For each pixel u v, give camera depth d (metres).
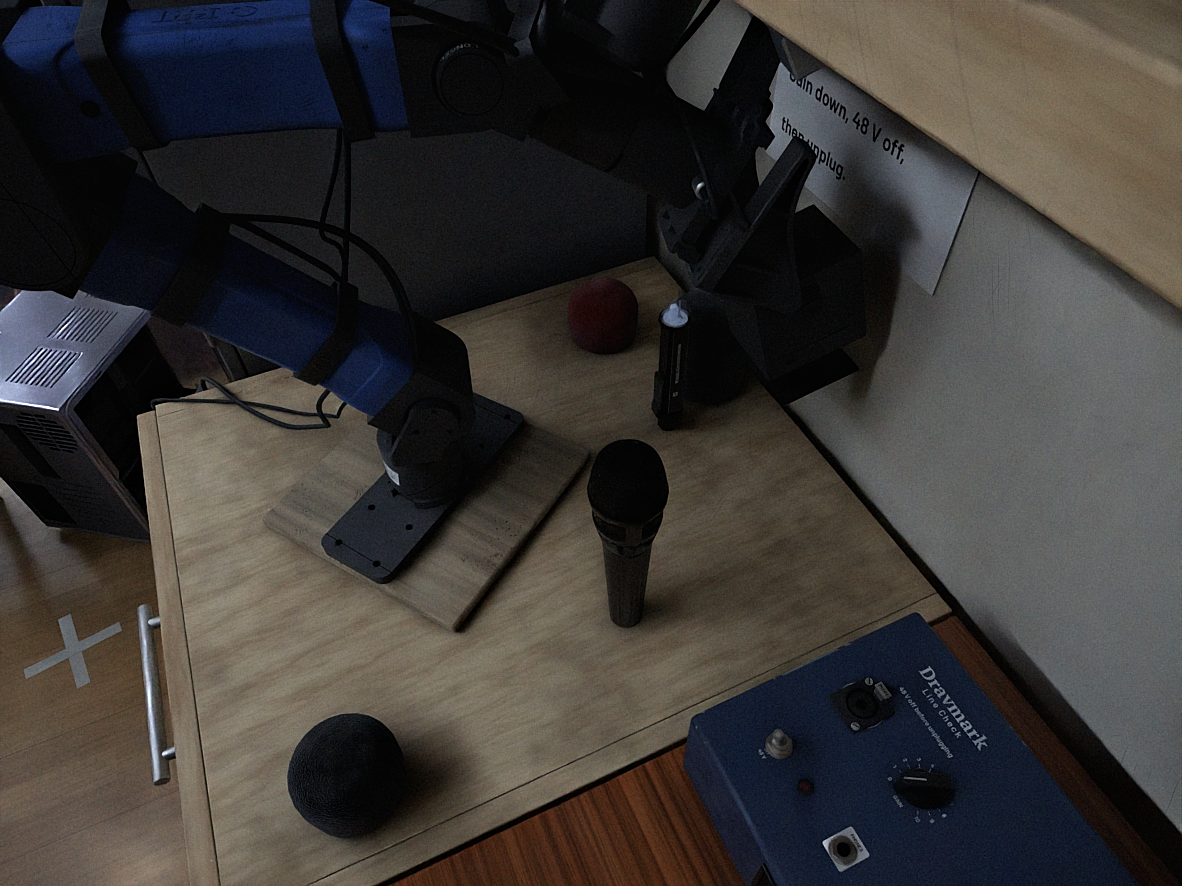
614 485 0.476
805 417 0.768
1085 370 0.462
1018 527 0.554
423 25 0.392
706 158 0.475
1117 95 0.088
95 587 1.698
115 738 1.487
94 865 1.348
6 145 0.385
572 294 0.803
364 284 0.810
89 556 1.749
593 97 0.444
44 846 1.369
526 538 0.667
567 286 0.886
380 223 0.770
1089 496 0.489
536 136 0.462
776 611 0.623
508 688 0.587
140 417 0.776
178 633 0.626
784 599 0.629
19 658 1.596
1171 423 0.424
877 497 0.701
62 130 0.397
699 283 0.493
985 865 0.428
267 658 0.607
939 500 0.623
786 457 0.722
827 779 0.458
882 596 0.629
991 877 0.424
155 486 0.721
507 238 0.843
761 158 0.692
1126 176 0.090
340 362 0.548
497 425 0.727
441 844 0.520
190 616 0.631
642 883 0.503
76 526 1.755
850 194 0.596
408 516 0.664
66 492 1.648
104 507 1.661
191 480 0.720
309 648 0.611
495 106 0.422
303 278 0.533
